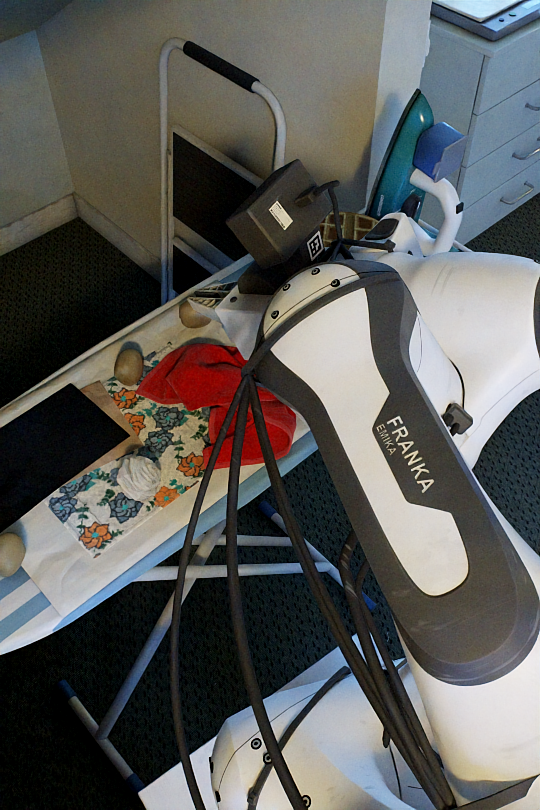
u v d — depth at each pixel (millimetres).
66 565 938
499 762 316
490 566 328
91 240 2636
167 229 2099
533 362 477
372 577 1850
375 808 501
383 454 372
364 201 1556
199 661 1726
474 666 318
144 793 890
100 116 2214
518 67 2081
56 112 2422
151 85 1921
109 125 2203
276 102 1566
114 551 949
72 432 1057
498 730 318
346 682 597
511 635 315
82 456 1032
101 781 1573
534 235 2637
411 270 533
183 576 401
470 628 321
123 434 1054
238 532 1929
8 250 2593
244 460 1026
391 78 1378
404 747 343
